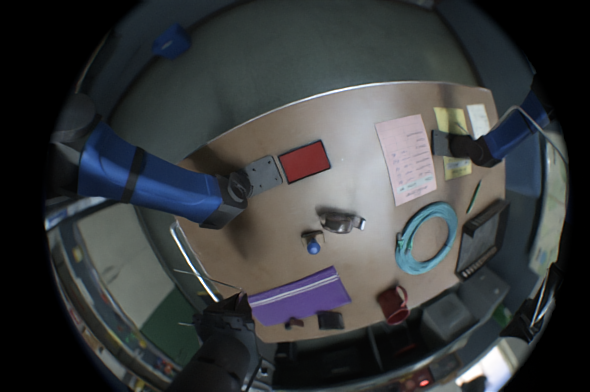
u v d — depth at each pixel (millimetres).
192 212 183
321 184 358
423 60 750
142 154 107
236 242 403
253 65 834
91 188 52
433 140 309
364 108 306
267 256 414
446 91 269
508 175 420
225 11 568
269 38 755
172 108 893
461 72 709
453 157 316
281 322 500
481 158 205
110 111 677
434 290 473
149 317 807
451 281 466
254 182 345
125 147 85
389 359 1297
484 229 392
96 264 449
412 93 285
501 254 1010
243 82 876
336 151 337
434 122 303
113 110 718
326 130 323
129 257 868
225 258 420
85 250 352
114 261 672
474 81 706
